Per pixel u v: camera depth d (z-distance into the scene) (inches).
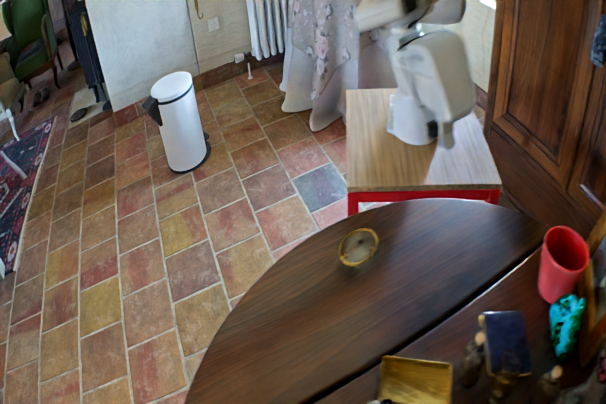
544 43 52.31
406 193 41.49
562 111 52.68
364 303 30.59
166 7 105.22
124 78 109.23
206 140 102.74
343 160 91.06
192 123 90.28
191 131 90.70
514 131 64.28
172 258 77.08
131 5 100.21
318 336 29.18
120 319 68.36
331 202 82.59
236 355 28.78
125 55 106.20
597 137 46.89
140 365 61.86
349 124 49.01
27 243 85.02
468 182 40.18
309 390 26.46
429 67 16.11
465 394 24.57
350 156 44.88
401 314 29.51
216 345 29.47
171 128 88.04
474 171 41.20
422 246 33.54
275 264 34.12
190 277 73.53
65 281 75.63
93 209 90.18
